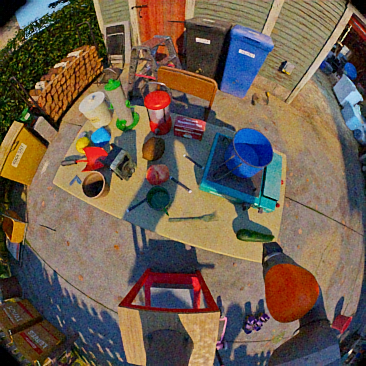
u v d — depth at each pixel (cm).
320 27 47.0
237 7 78.2
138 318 44.6
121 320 43.3
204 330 44.7
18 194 115.6
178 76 75.8
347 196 150.0
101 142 61.5
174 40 152.0
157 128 61.9
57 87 111.1
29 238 103.3
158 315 46.0
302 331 12.3
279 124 170.2
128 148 64.4
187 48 123.8
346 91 190.0
